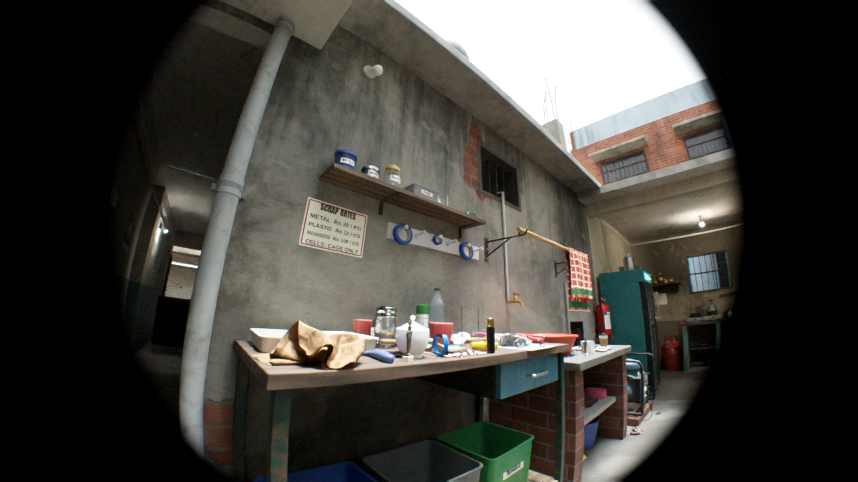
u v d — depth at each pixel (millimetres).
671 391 2827
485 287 1903
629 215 3989
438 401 1447
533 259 2426
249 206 1047
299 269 1129
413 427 1314
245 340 914
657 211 3774
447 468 1033
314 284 1157
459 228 1842
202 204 4662
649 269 4917
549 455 1337
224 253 900
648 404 2333
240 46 1694
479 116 2253
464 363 840
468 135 2148
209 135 2683
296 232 1151
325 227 1235
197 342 778
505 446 1251
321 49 1408
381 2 1379
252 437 874
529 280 2310
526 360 1118
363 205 1394
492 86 1952
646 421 2058
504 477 995
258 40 1259
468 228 1912
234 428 804
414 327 830
